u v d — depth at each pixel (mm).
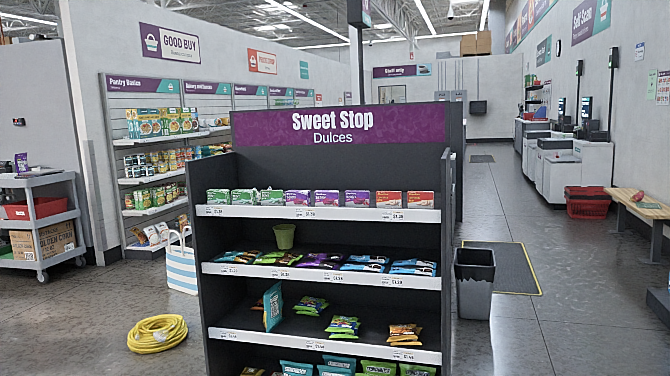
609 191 4524
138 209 4405
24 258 3905
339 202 1580
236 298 1903
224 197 1615
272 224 1898
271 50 7891
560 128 7388
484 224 5146
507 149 12779
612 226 4836
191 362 2567
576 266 3746
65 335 2959
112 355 2683
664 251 3970
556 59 8935
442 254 1364
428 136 1646
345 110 1719
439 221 1367
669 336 2607
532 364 2395
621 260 3834
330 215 1467
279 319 1696
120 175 4429
